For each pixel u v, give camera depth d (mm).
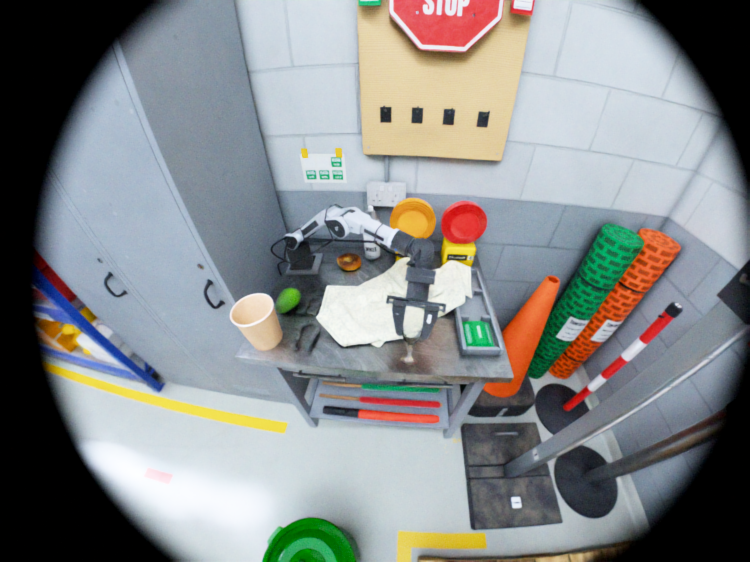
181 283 706
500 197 926
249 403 1296
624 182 832
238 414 1243
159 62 397
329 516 926
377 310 810
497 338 700
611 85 641
